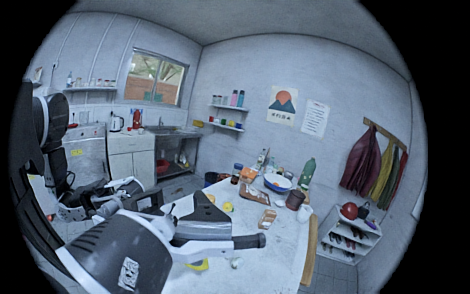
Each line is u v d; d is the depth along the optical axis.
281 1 0.387
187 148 2.535
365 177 0.636
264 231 0.491
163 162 2.118
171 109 2.069
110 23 0.454
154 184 1.686
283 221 0.566
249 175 0.942
